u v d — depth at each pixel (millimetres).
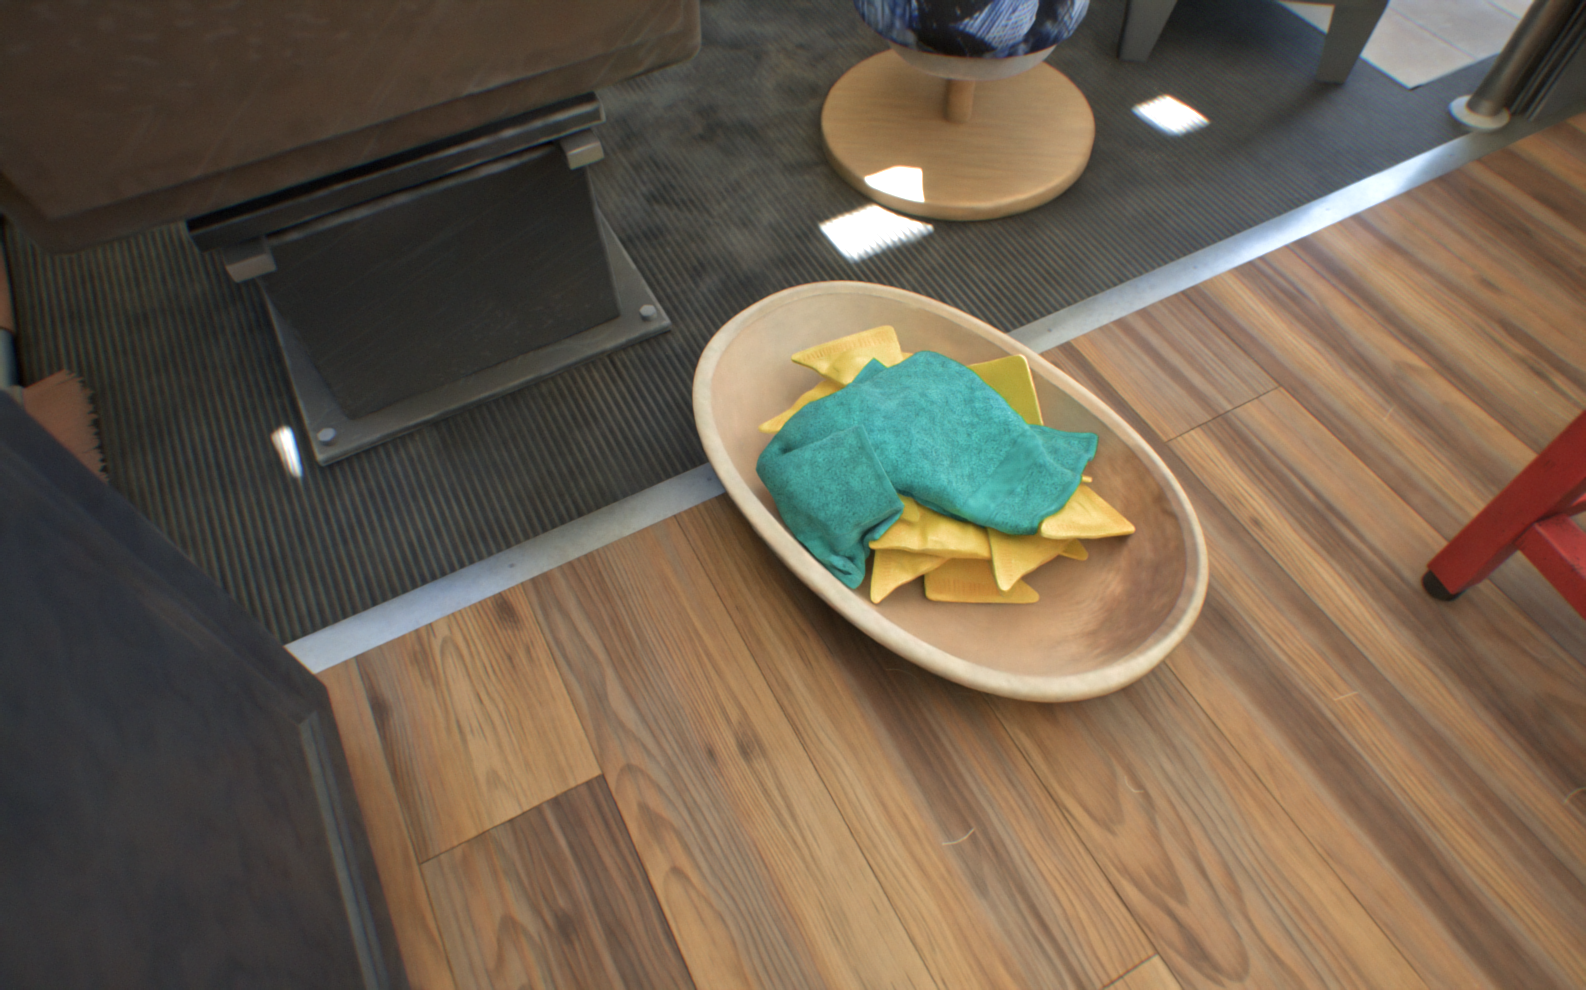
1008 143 1176
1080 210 1143
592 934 714
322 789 627
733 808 763
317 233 807
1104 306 1054
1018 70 1013
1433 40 1319
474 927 718
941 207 1121
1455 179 1160
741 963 701
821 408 795
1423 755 774
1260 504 910
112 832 382
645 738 797
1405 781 763
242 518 925
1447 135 1206
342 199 775
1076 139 1178
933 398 810
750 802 766
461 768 785
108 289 1103
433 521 919
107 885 364
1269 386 989
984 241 1117
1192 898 719
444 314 928
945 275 1087
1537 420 958
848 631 847
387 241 843
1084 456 806
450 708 814
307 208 766
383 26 528
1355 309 1046
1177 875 728
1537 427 953
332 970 524
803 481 778
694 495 927
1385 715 793
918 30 879
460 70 572
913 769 778
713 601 866
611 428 976
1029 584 845
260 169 599
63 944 327
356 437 962
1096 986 687
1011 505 786
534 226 904
